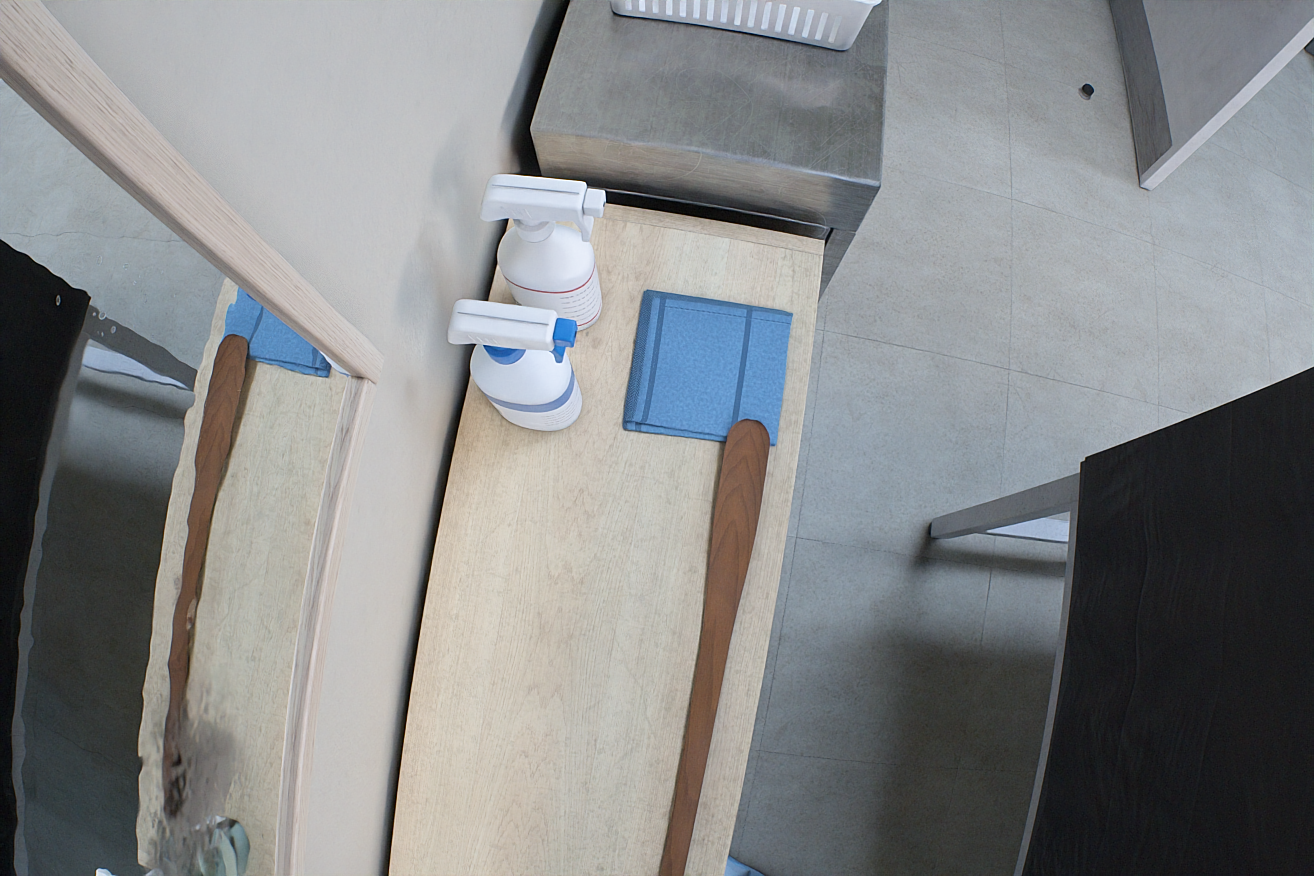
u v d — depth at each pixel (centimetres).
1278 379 175.0
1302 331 178.1
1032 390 172.8
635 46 75.4
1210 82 144.4
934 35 191.7
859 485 168.2
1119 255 180.2
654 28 75.9
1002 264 178.6
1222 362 175.4
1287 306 179.5
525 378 63.0
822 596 163.8
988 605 163.5
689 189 80.8
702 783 71.0
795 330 80.2
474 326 54.1
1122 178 184.8
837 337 174.3
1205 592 64.6
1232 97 135.3
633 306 80.5
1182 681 66.0
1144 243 181.2
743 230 82.2
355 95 43.4
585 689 73.4
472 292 79.1
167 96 25.7
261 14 30.6
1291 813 42.8
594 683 73.5
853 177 72.8
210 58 27.8
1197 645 64.3
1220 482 64.6
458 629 74.2
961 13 193.8
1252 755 50.5
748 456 76.6
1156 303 178.1
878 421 170.9
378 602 65.0
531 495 76.8
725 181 77.9
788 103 74.3
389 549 66.3
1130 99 188.2
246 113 32.2
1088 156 185.7
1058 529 144.7
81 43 19.4
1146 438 81.4
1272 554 55.1
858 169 73.0
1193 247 181.6
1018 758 156.9
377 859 69.6
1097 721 80.3
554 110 73.8
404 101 51.1
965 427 170.9
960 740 157.8
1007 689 159.9
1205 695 61.2
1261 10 117.8
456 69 59.5
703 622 74.7
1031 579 164.6
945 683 160.3
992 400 172.2
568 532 76.2
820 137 73.6
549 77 74.5
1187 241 181.9
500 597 74.9
